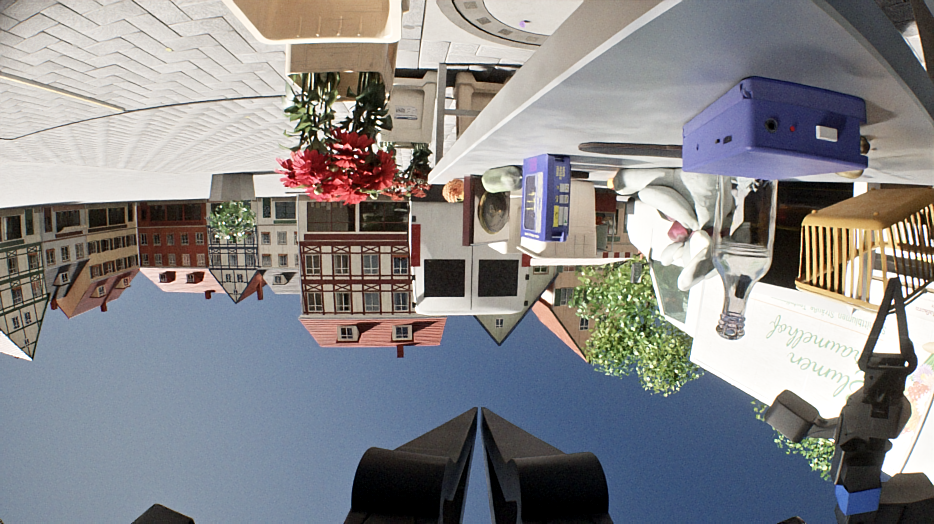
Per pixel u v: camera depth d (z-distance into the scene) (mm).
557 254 1010
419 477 67
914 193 193
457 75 1515
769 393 3259
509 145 464
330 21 415
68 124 1347
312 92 646
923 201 176
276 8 389
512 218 1293
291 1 395
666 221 5403
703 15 106
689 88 188
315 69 635
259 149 3531
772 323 3336
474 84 1521
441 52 1283
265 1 360
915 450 1328
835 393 2421
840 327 2474
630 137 357
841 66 107
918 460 1269
